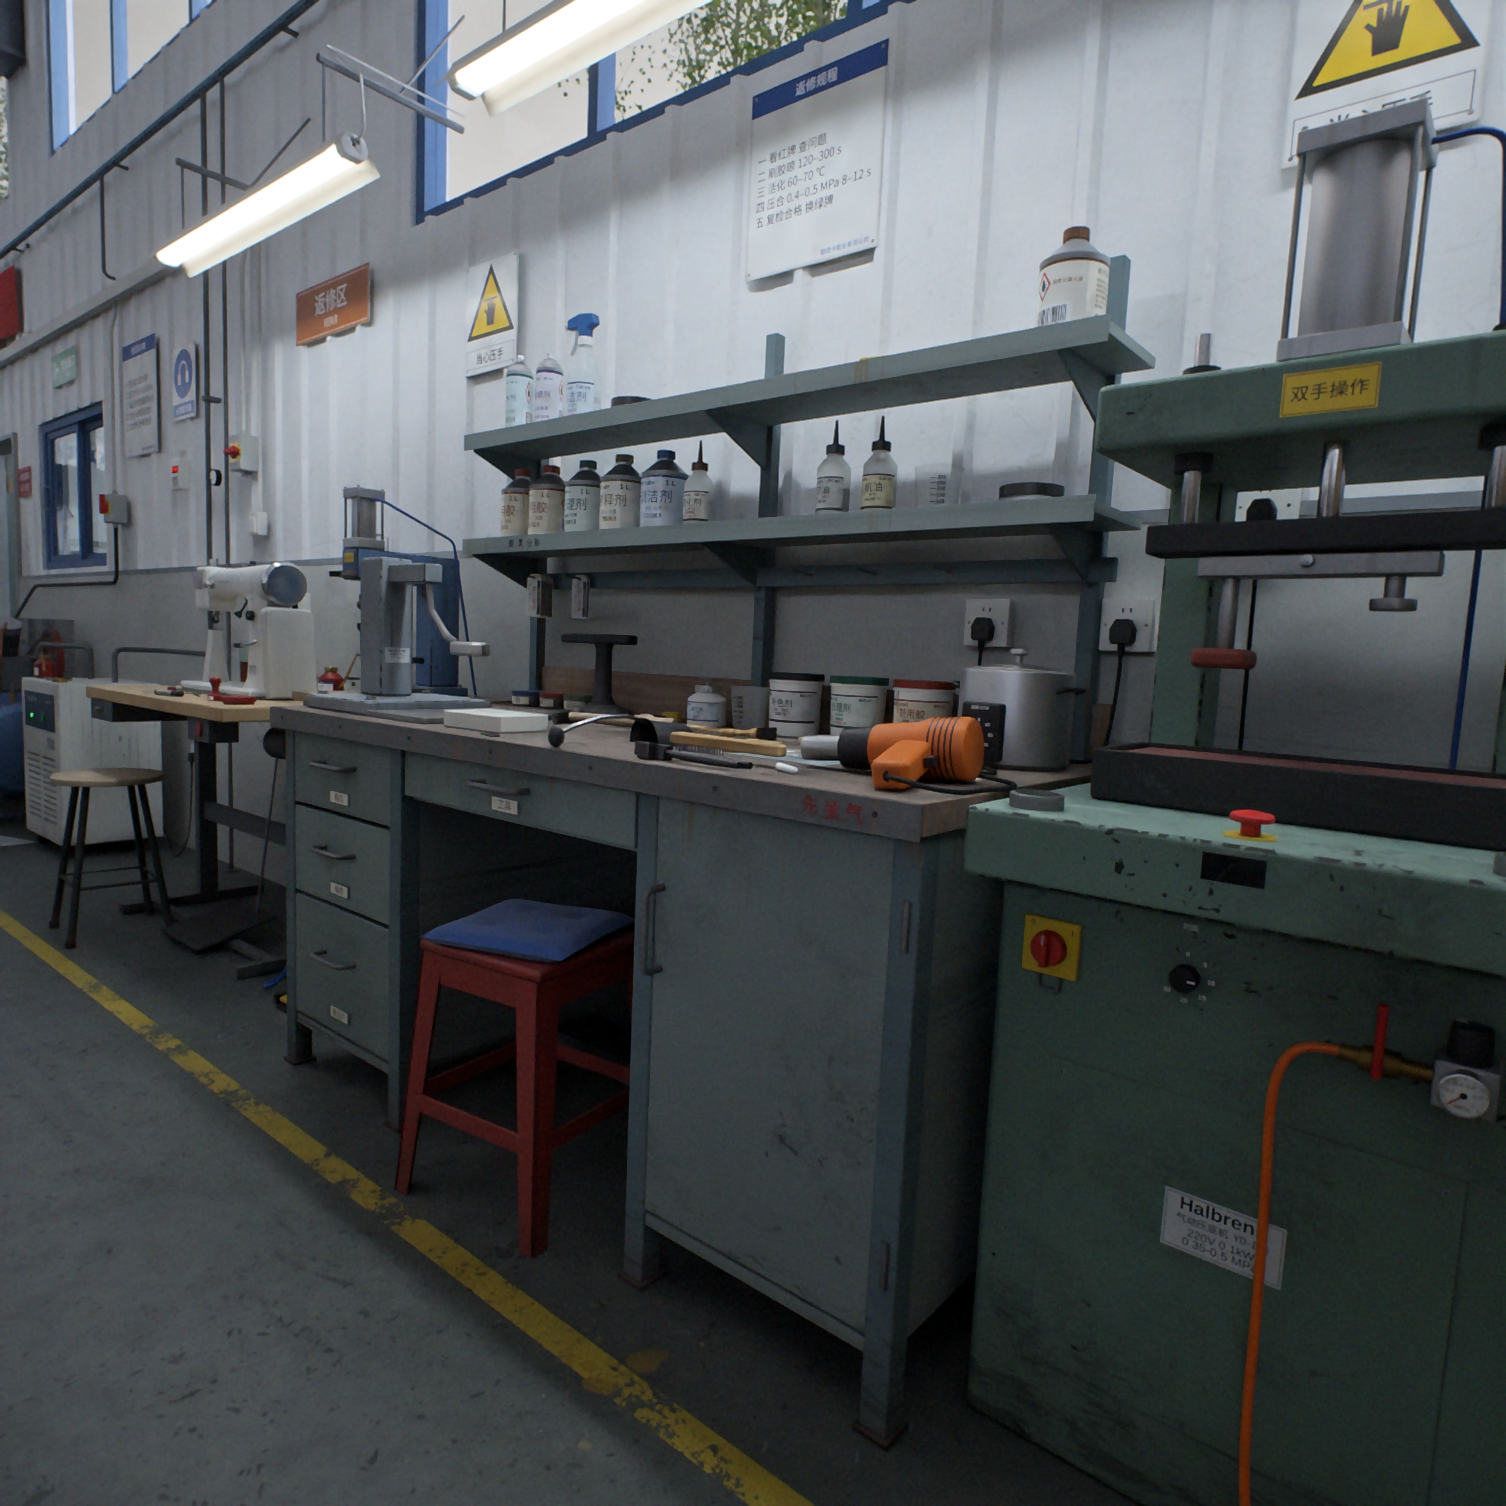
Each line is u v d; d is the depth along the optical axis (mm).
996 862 1066
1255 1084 1010
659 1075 1412
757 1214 1303
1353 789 1000
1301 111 1424
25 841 4243
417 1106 1659
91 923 3122
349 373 3225
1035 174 1705
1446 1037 903
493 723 1695
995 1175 1208
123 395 4479
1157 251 1582
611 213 2366
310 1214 1608
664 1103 1408
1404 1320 934
